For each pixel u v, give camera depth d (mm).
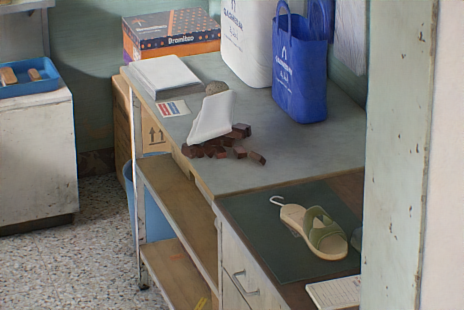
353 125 3607
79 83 4909
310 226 2977
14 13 4676
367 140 1326
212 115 3486
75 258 4519
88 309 4224
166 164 4078
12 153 4481
